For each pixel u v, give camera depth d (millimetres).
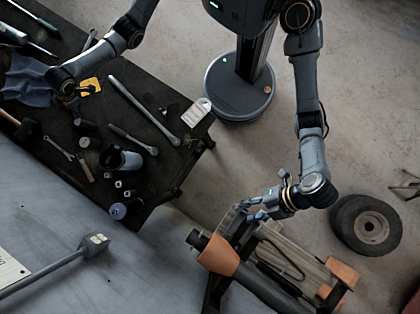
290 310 832
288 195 585
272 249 1573
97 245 779
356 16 1924
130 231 1107
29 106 1191
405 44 1868
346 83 1898
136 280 818
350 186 1844
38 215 813
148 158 1106
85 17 2191
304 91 733
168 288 888
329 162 1873
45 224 793
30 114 1188
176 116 1104
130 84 1140
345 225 1628
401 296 1755
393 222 1597
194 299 926
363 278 1791
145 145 1094
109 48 828
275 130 1935
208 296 926
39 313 520
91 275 713
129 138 1103
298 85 737
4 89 1194
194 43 2059
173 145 1097
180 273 1040
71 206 992
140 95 1131
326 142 1885
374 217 1646
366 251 1602
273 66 1971
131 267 866
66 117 1165
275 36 1986
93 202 1144
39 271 581
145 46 2107
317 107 751
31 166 1092
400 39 1875
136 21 851
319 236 1845
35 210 827
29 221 760
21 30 1225
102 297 664
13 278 550
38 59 1203
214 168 1969
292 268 1551
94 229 942
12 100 1204
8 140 1189
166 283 909
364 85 1882
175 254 1176
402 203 1796
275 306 842
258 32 806
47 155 1163
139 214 1093
